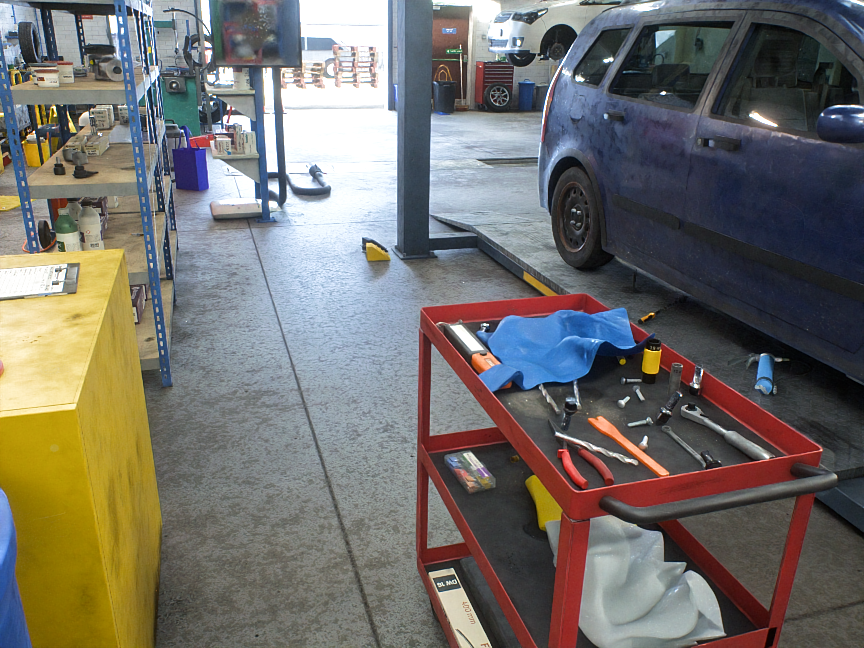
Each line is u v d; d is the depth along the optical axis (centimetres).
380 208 648.4
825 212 248.6
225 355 345.9
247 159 576.9
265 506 235.7
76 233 293.8
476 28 1516.2
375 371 332.3
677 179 324.2
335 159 901.5
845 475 233.9
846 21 252.2
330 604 195.6
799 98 334.0
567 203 434.0
